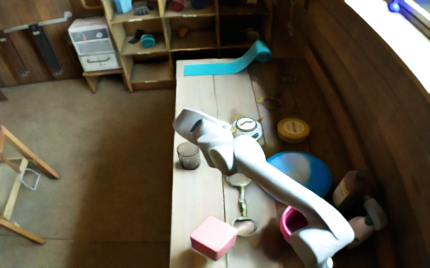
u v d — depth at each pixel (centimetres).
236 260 83.7
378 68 78.3
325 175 95.8
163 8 202.5
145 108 254.2
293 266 80.4
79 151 231.1
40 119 259.5
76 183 212.4
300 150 106.3
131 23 237.7
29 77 289.9
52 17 229.0
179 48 227.8
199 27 241.3
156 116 247.0
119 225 189.0
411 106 64.6
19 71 265.1
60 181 214.6
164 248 176.7
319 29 119.8
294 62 139.5
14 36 243.3
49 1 214.4
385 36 65.2
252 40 225.2
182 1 198.7
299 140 107.0
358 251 80.1
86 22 217.3
